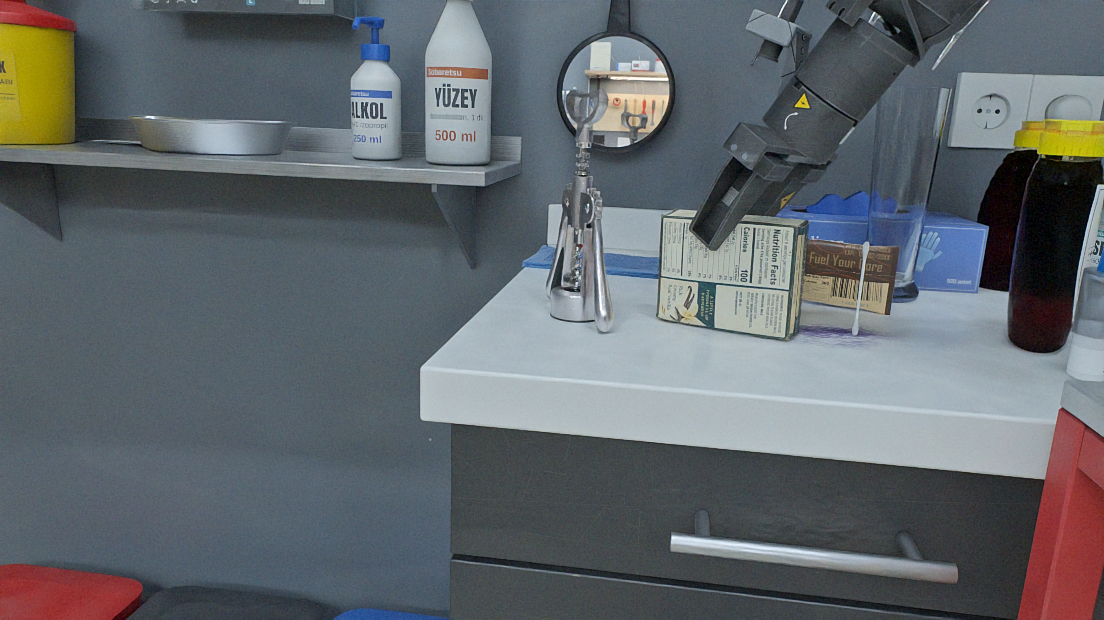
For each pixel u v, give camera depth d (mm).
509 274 1038
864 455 490
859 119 562
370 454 1130
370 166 838
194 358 1137
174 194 1083
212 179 1070
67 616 1072
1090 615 443
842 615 539
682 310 642
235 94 1038
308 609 1112
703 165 970
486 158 903
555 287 665
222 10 938
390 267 1061
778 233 593
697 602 553
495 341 583
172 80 1046
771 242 598
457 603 582
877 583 530
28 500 1237
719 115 954
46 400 1190
